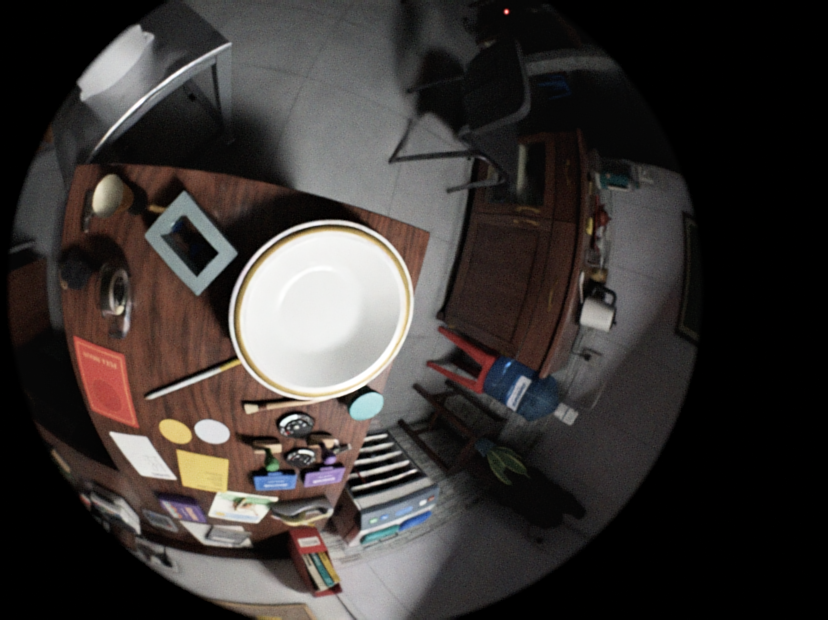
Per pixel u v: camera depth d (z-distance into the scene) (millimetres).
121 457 233
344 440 440
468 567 409
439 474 1169
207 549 355
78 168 131
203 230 230
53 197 370
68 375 433
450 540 631
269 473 369
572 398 886
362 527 538
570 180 726
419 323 1452
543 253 884
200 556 299
